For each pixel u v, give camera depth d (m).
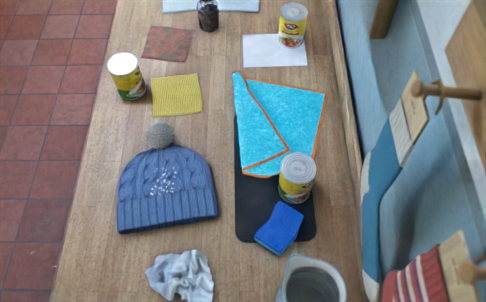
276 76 1.169
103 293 0.876
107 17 2.609
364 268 0.718
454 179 0.549
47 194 1.992
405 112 0.538
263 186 0.993
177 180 0.979
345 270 0.892
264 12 1.302
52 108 2.254
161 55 1.213
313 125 1.080
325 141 1.058
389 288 0.595
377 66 0.872
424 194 0.644
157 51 1.222
